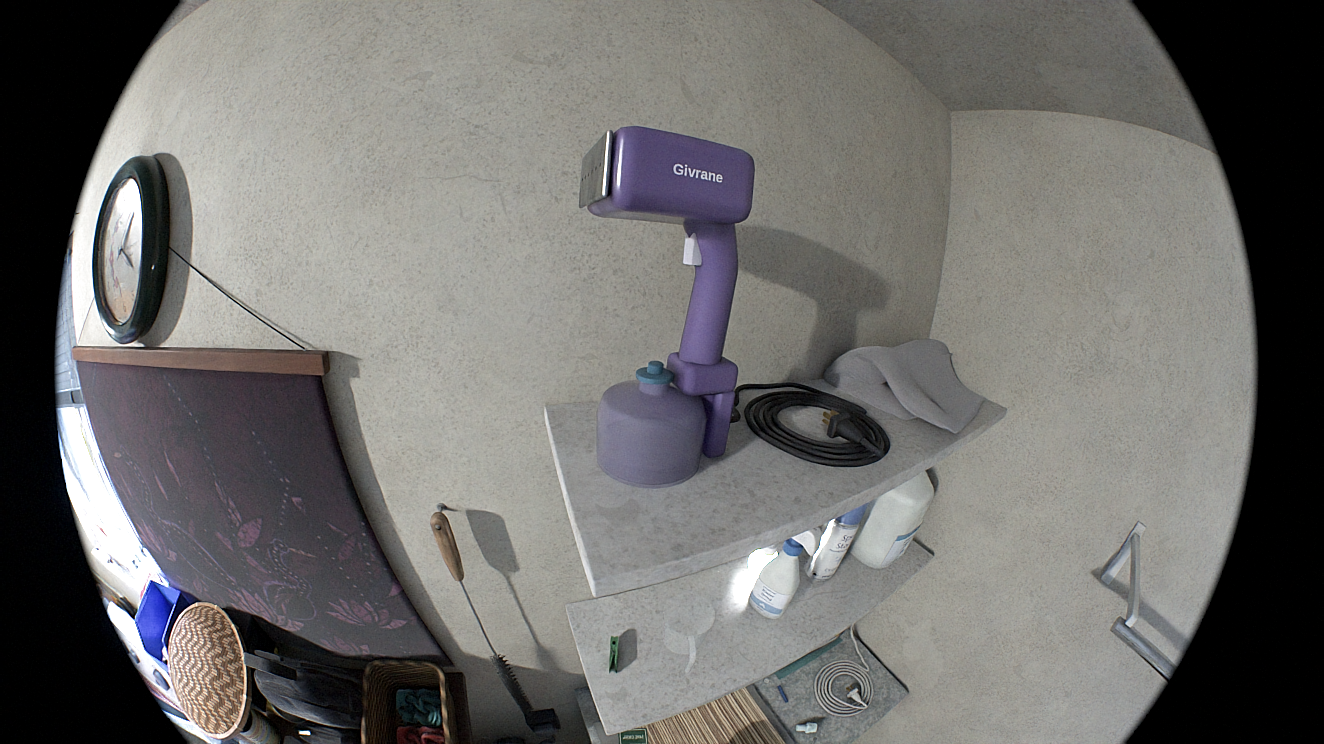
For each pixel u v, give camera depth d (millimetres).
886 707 555
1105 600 188
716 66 335
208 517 214
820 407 451
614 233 369
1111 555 215
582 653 445
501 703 611
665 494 272
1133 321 227
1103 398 299
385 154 248
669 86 328
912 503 548
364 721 264
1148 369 197
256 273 217
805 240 467
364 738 231
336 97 196
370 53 192
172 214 114
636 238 380
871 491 286
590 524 233
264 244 213
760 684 707
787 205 437
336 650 368
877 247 531
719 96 351
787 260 466
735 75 346
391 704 365
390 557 384
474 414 376
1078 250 325
